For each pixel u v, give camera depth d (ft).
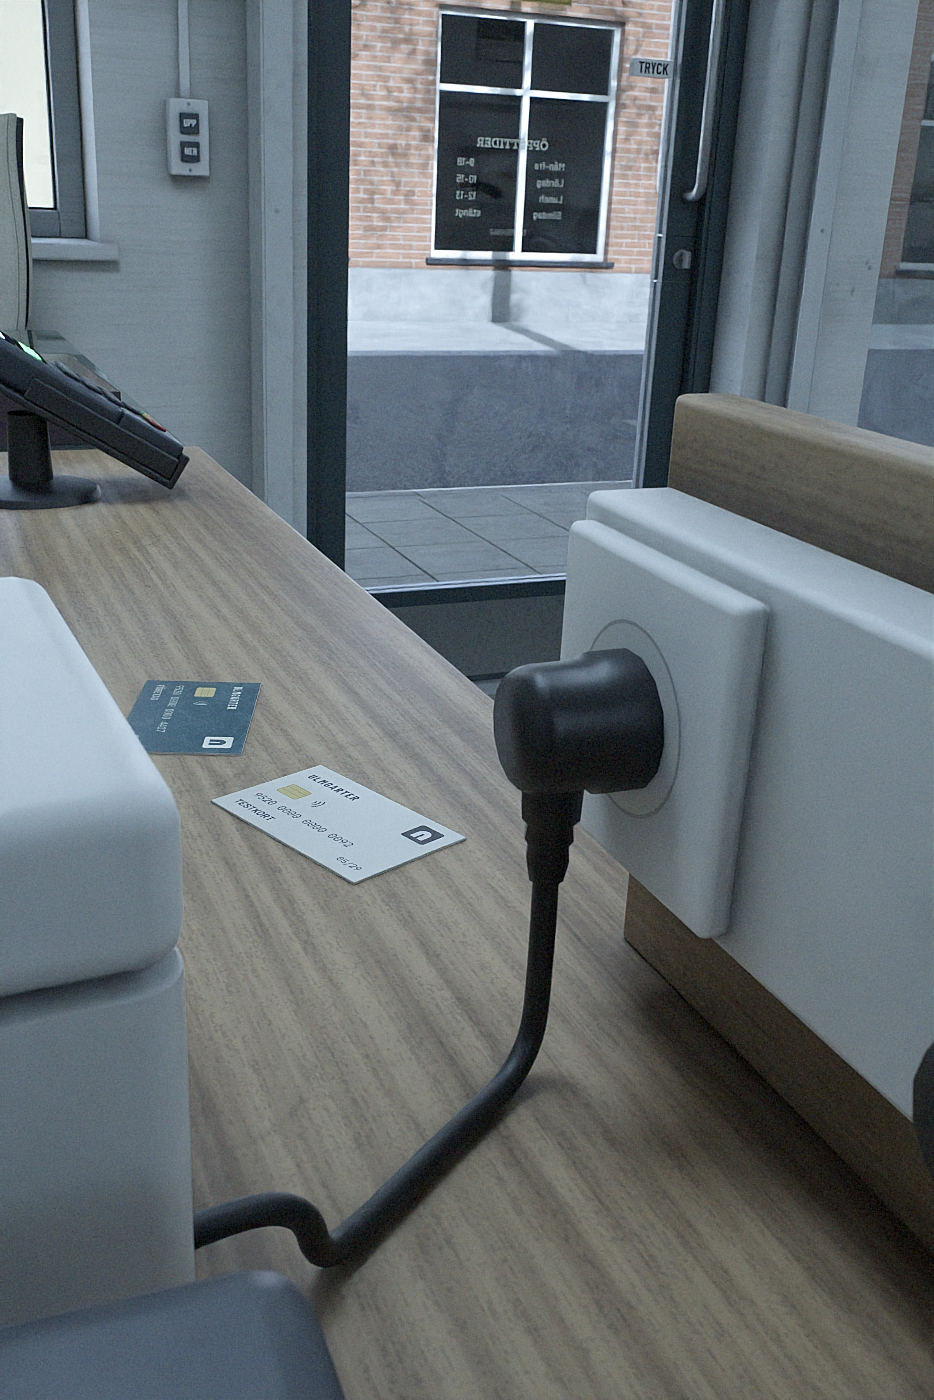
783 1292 0.982
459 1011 1.299
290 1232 1.017
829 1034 0.956
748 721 0.992
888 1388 0.906
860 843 0.902
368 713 2.018
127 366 8.561
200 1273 0.975
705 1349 0.930
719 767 1.003
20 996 0.685
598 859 1.607
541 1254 1.007
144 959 0.689
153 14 7.924
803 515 1.073
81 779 0.668
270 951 1.385
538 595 10.919
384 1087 1.185
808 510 1.066
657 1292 0.976
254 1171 1.077
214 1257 0.990
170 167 8.140
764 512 1.121
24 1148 0.693
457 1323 0.942
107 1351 0.445
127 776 0.675
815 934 0.959
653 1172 1.096
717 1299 0.973
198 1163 1.083
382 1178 1.076
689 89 9.909
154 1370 0.439
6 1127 0.685
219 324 8.687
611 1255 1.009
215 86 8.187
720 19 9.565
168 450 3.235
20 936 0.652
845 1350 0.934
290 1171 1.079
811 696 0.936
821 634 0.919
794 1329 0.950
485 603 10.755
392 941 1.413
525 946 1.415
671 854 1.078
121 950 0.679
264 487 8.799
